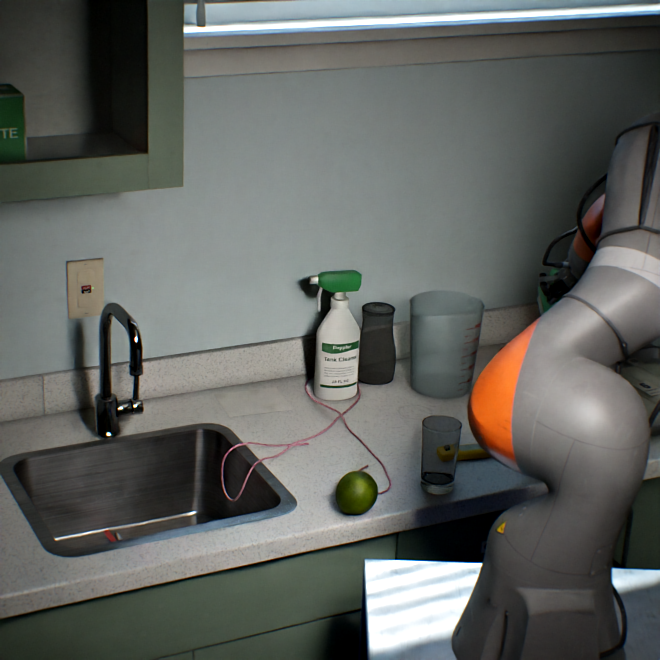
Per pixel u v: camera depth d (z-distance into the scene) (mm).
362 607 2231
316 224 2851
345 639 2502
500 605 1929
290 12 2767
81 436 2640
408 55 2793
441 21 2818
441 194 2958
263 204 2782
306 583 2418
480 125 2940
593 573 1893
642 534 2741
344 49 2726
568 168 3080
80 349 2719
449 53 2832
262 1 2643
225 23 2698
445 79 2863
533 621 1849
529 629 1853
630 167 1969
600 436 1796
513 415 1840
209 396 2826
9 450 2577
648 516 2731
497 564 1928
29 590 2158
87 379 2728
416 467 2582
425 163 2914
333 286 2753
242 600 2370
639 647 2047
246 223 2780
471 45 2848
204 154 2688
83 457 2598
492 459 2625
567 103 3017
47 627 2220
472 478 2552
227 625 2375
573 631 1855
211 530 2343
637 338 1920
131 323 2426
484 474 2568
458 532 2530
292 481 2512
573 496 1832
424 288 3025
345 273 2755
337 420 2750
